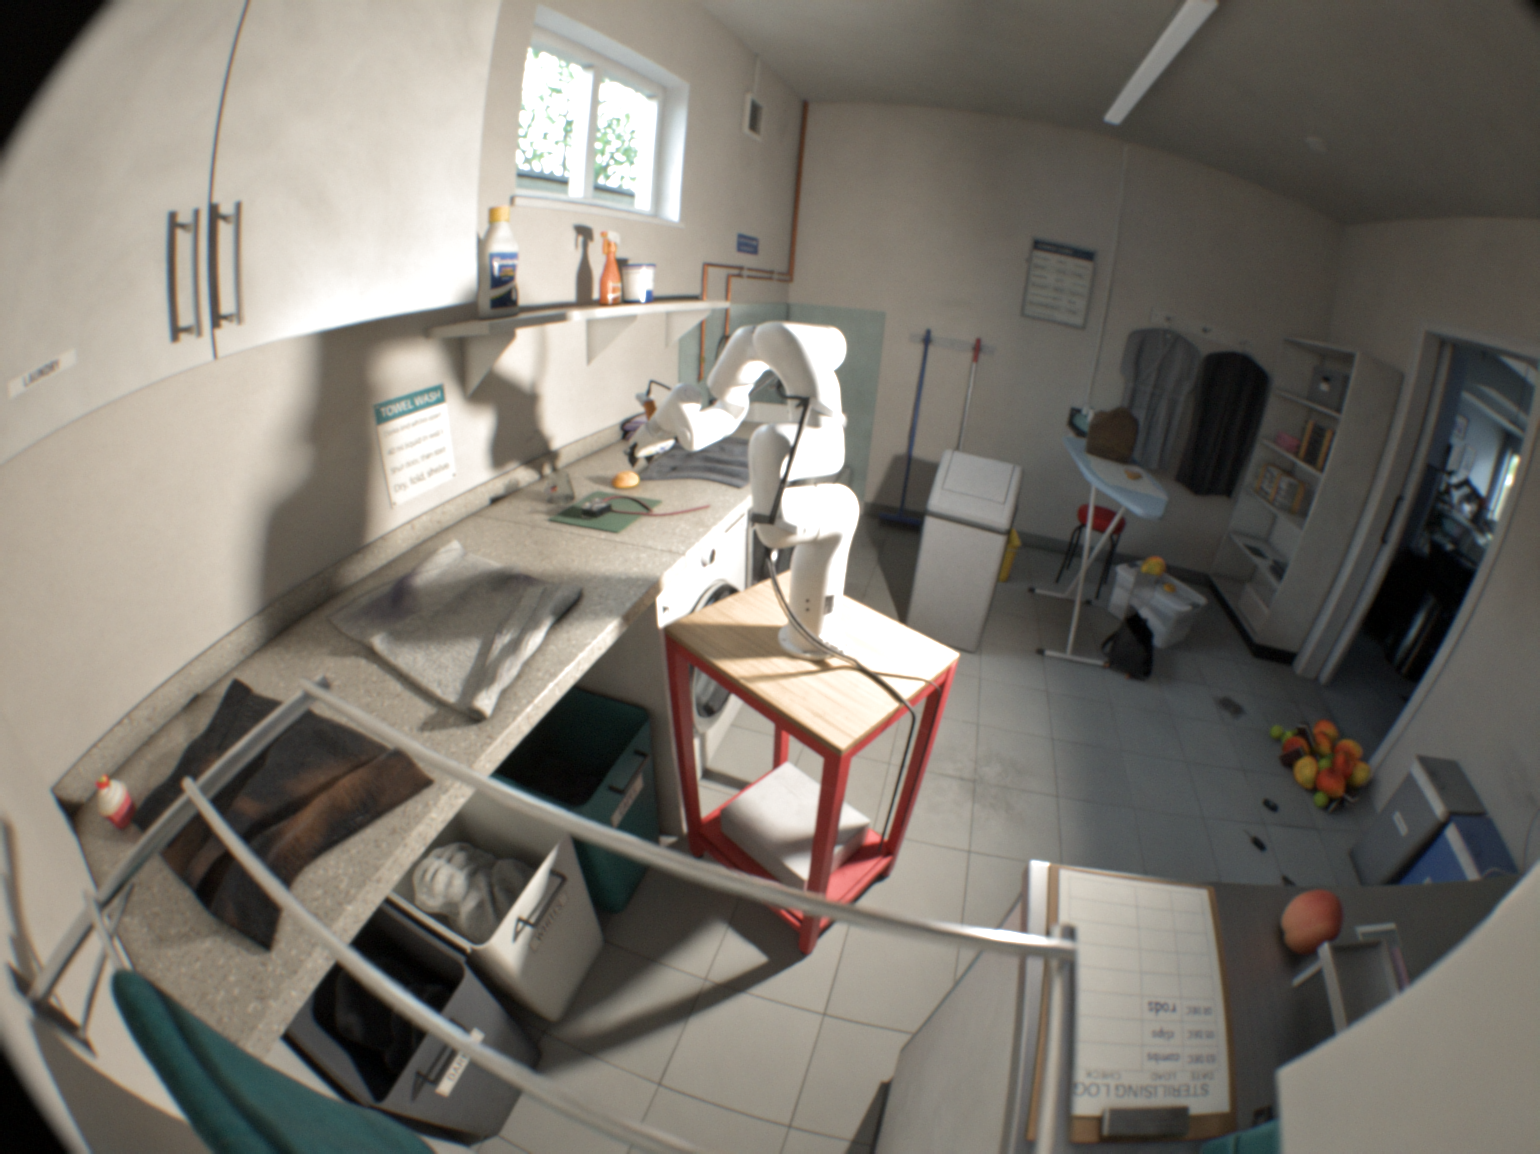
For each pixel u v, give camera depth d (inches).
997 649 99.88
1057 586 123.95
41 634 9.58
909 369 128.14
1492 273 34.54
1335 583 89.65
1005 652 99.23
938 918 54.08
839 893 50.43
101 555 14.22
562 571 40.96
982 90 79.54
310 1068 16.74
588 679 51.10
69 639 11.91
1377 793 64.05
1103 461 92.73
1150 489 81.21
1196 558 130.16
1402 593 110.01
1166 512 127.13
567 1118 31.42
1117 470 88.66
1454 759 47.29
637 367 73.38
